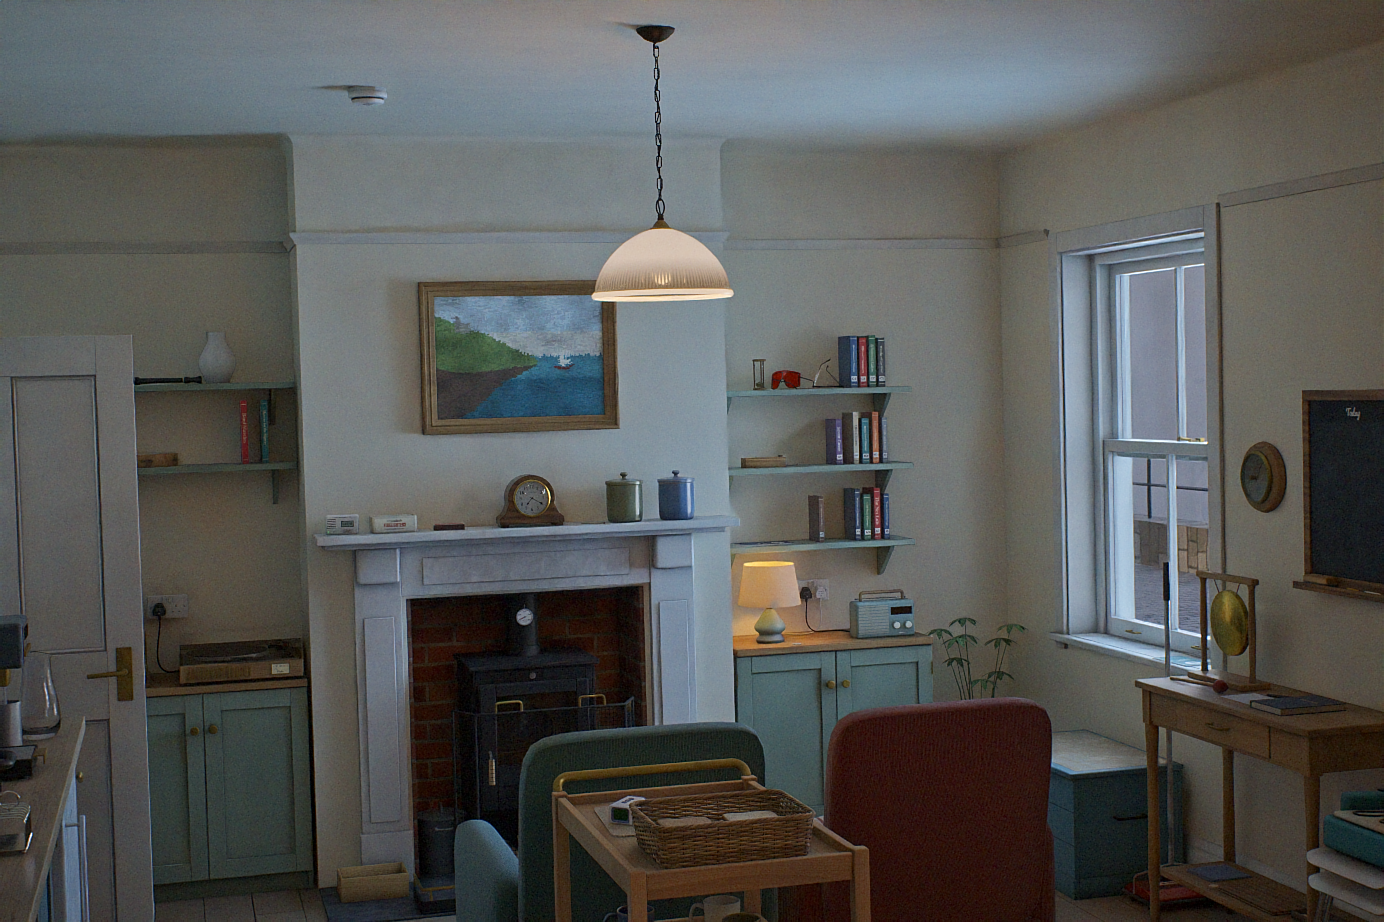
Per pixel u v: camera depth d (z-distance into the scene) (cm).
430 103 609.6
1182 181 645.3
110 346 551.6
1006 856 500.8
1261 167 598.7
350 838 681.9
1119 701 702.2
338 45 504.5
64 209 686.3
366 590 677.3
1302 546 584.5
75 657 551.0
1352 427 555.4
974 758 491.1
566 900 421.9
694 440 712.8
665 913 473.4
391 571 674.1
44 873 359.7
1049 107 656.0
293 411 710.9
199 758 668.0
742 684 722.6
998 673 756.7
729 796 390.1
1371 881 470.5
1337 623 568.3
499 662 689.7
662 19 480.7
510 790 684.1
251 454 707.2
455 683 727.3
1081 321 736.8
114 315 692.2
